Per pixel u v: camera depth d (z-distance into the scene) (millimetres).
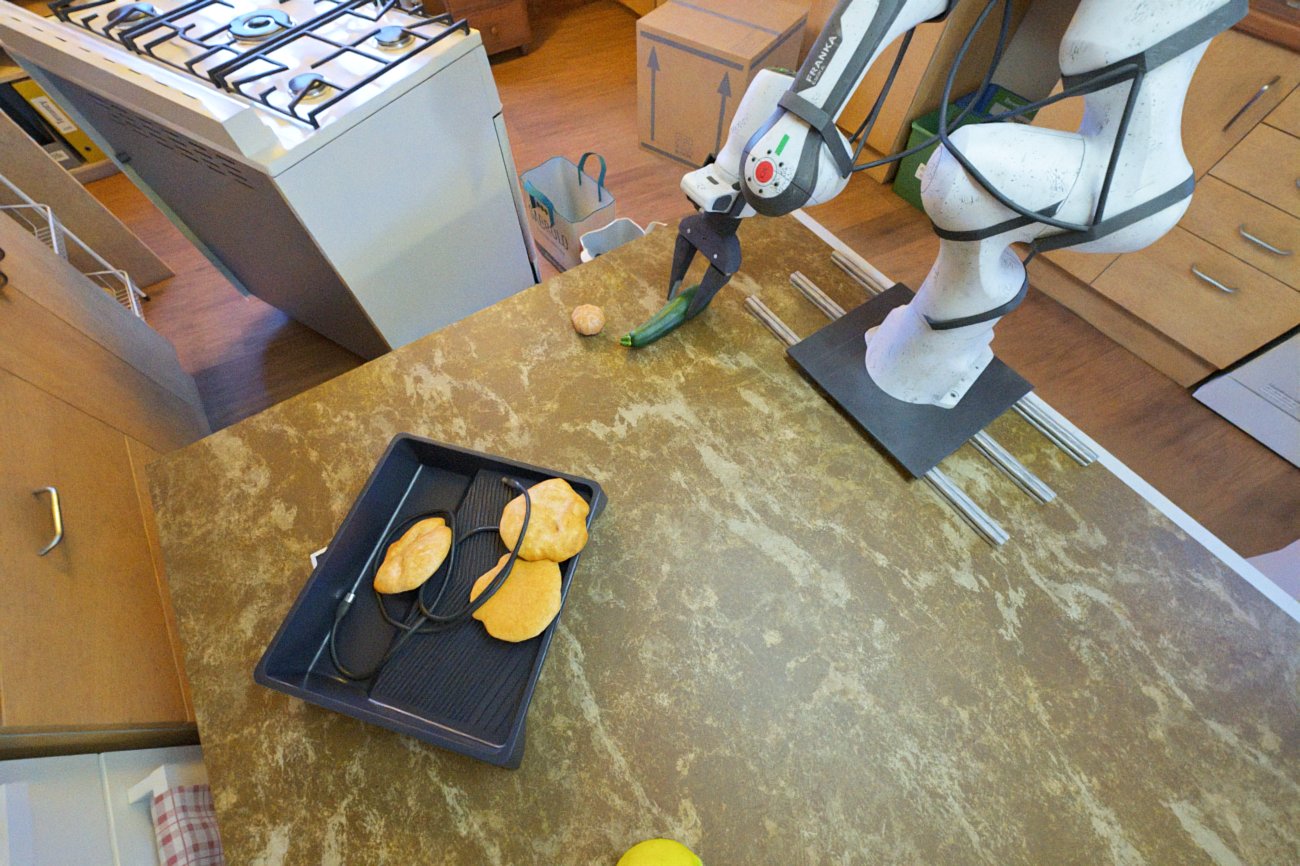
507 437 802
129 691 792
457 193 1285
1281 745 602
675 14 2022
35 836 609
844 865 543
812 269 996
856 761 590
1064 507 750
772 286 972
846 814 565
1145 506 752
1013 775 585
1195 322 1602
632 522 734
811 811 567
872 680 633
